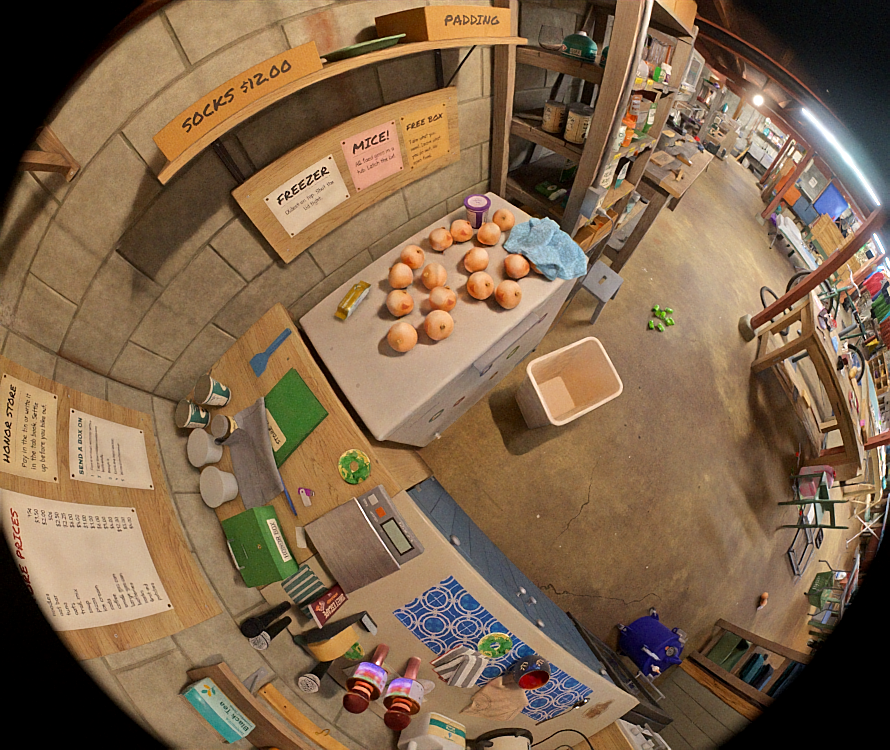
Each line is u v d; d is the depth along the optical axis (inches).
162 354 21.98
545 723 10.68
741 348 57.32
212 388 24.24
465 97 24.49
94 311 11.35
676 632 24.46
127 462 13.51
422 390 28.12
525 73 24.12
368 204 29.54
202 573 14.86
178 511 17.75
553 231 28.61
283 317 30.85
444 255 34.14
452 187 37.76
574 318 65.89
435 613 18.44
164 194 12.14
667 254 71.89
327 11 7.86
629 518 47.60
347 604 19.05
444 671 15.48
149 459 16.79
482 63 20.50
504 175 37.92
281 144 17.43
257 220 21.08
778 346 48.42
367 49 9.92
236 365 29.20
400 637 17.55
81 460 7.78
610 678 16.25
